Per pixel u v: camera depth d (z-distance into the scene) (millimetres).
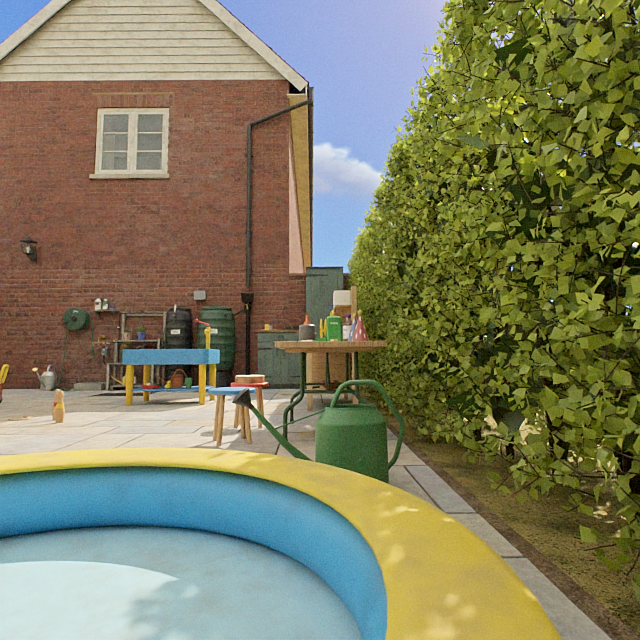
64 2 7141
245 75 7198
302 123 7937
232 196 6994
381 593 578
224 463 1100
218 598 819
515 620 429
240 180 7021
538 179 1428
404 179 2966
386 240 3523
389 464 1601
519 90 1267
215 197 6989
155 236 6920
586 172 1314
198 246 6912
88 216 6940
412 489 1499
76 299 6814
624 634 718
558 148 1152
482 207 1505
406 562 557
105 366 6720
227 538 1093
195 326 6792
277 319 6819
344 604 796
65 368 6711
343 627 728
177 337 6348
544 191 1421
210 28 7263
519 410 1896
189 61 7204
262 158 7059
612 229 995
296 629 724
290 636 705
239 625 736
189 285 6852
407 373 2745
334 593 834
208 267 6886
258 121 7017
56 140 7054
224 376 6245
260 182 7021
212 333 6200
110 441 2405
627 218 1153
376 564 645
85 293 6824
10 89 7129
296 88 7309
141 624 739
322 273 6394
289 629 724
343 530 782
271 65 7092
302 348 2309
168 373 6375
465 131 1928
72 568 939
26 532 1110
